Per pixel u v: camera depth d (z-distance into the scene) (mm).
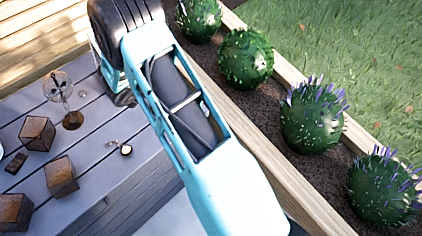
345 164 1338
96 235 1156
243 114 1381
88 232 1094
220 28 1739
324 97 1205
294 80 1513
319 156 1350
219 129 1444
